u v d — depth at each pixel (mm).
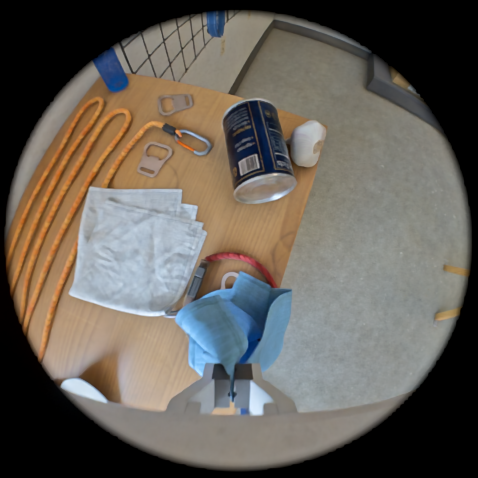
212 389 93
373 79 1255
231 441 52
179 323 137
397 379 985
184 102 345
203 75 815
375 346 1023
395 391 970
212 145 331
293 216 311
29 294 275
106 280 280
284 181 260
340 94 1349
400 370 996
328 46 1472
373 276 1098
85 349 264
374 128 1299
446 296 1084
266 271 284
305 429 56
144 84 356
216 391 95
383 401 64
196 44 653
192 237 297
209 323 123
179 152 327
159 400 255
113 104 346
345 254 1118
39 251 289
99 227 293
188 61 663
